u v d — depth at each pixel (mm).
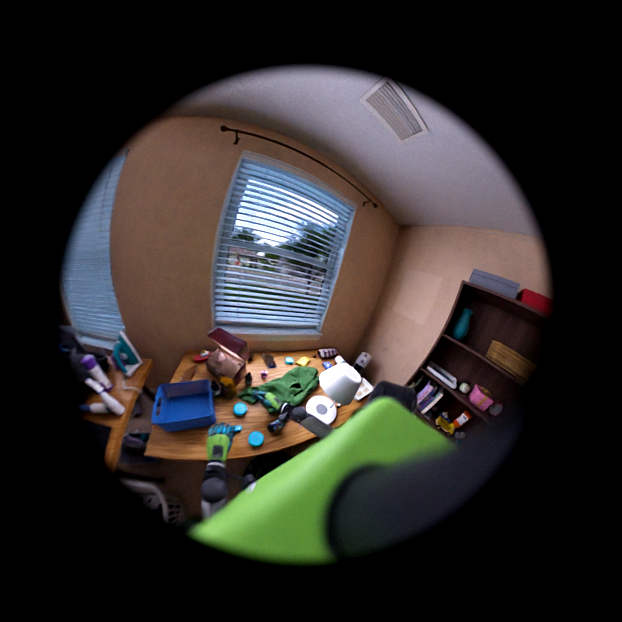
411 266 954
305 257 861
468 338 462
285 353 994
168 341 571
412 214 713
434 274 746
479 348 371
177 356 640
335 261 941
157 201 227
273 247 721
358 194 679
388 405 108
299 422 362
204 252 507
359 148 321
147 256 328
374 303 1327
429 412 537
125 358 241
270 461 561
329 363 980
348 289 1059
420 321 879
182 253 444
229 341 564
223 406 433
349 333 1352
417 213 661
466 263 467
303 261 803
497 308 263
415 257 903
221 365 545
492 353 236
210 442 199
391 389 186
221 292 716
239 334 783
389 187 554
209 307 646
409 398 149
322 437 321
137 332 414
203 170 272
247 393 529
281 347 1027
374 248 981
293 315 960
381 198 723
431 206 488
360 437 72
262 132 249
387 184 534
